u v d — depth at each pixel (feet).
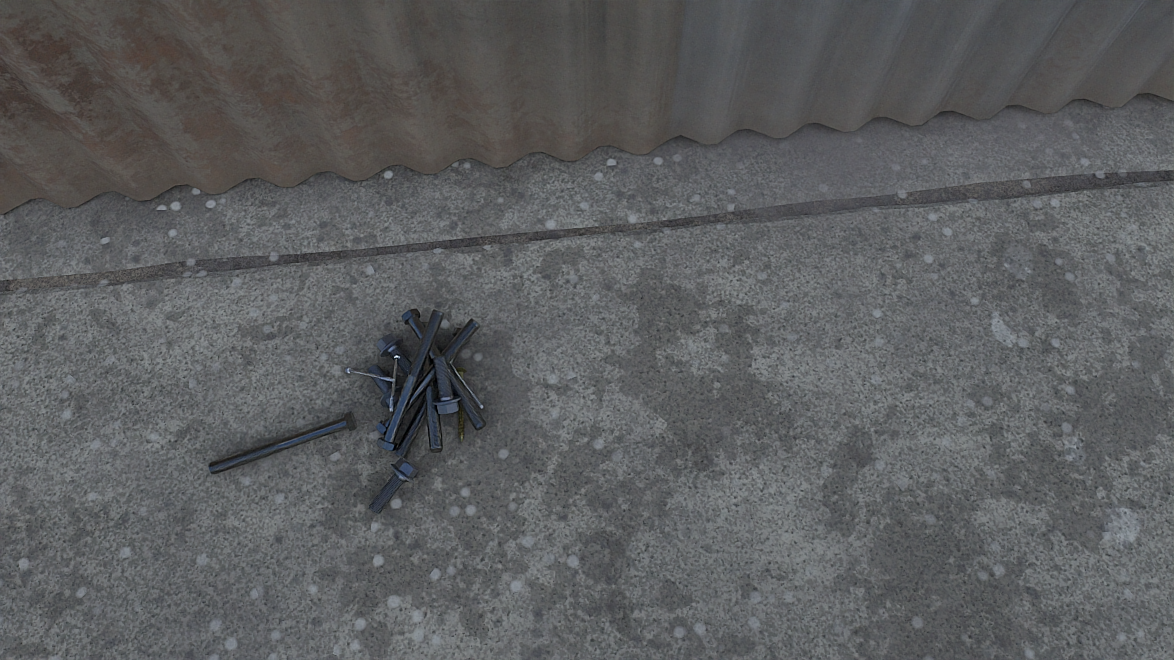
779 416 2.712
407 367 2.727
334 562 2.524
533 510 2.589
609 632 2.447
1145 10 2.766
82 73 2.497
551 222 3.000
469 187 3.058
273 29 2.403
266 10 2.334
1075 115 3.196
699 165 3.099
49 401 2.726
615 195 3.046
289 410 2.716
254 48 2.491
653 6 2.451
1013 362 2.789
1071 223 3.004
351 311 2.858
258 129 2.740
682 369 2.776
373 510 2.542
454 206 3.026
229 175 2.985
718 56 2.675
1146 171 3.112
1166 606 2.478
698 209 3.023
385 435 2.611
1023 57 2.834
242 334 2.823
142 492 2.607
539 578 2.507
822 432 2.691
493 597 2.485
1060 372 2.775
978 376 2.769
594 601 2.481
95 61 2.461
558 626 2.453
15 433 2.682
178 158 2.851
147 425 2.694
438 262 2.934
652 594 2.490
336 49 2.514
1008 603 2.481
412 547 2.543
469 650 2.426
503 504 2.596
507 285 2.899
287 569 2.516
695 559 2.531
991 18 2.702
